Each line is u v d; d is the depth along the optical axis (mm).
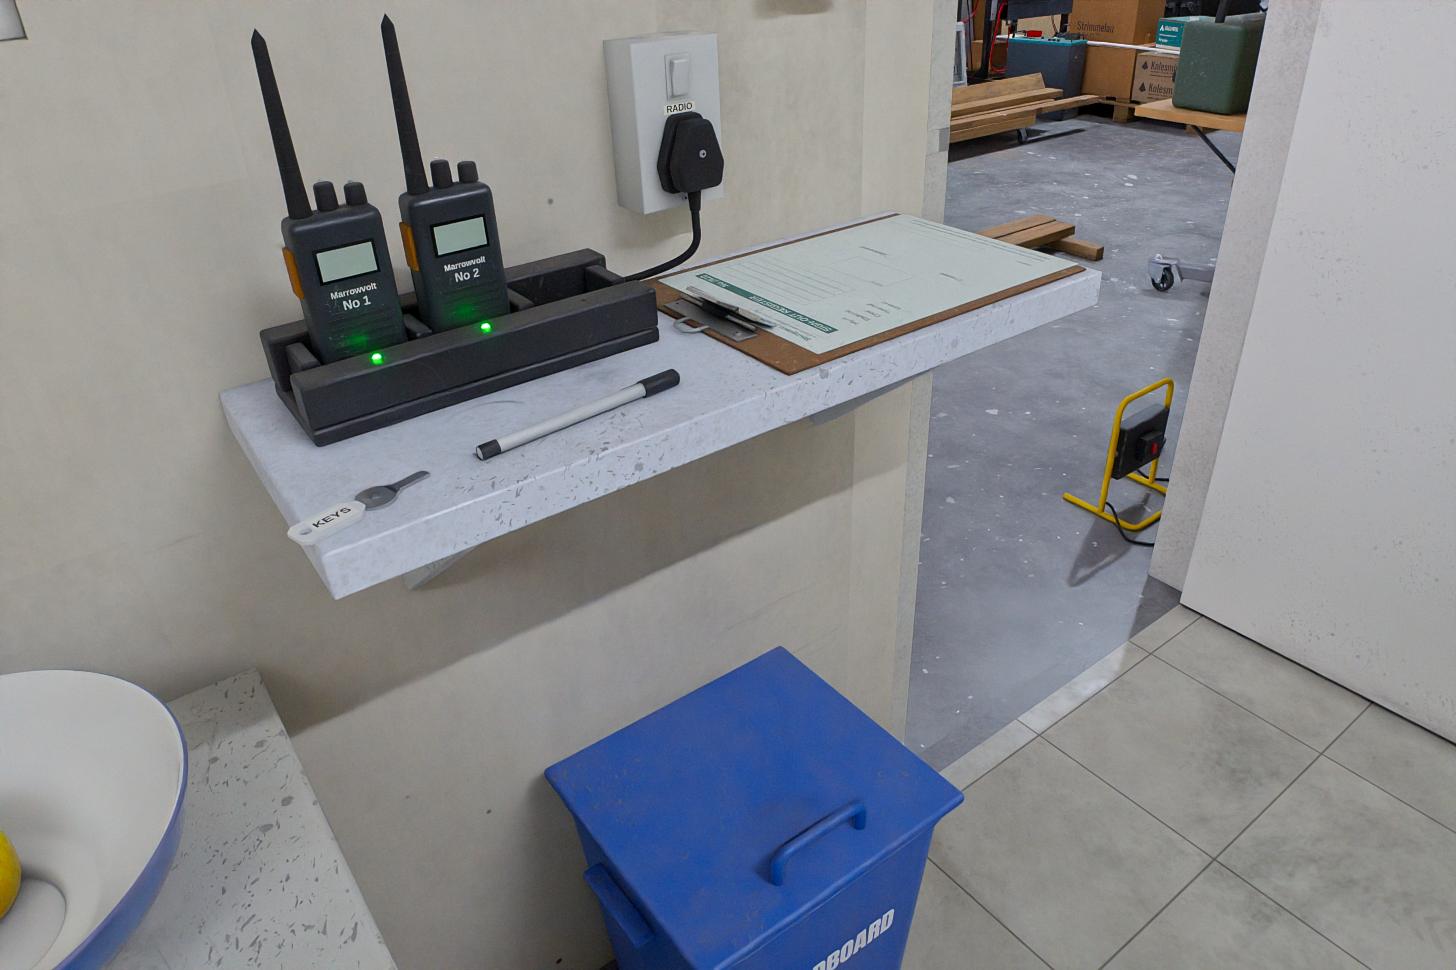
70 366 613
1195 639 1833
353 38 637
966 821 1494
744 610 1119
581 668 1000
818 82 882
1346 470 1564
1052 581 2009
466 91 697
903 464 1189
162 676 733
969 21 7244
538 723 994
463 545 544
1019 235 3759
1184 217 4206
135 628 706
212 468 695
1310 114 1419
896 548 1251
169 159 601
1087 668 1779
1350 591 1628
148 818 570
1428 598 1525
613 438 591
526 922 1110
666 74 740
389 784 909
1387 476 1514
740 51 820
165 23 570
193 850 601
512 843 1043
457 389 636
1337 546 1620
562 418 599
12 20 539
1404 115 1321
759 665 1112
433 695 899
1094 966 1276
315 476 565
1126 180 4777
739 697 1068
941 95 980
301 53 622
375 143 674
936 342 722
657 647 1056
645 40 730
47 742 613
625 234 825
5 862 538
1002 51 7324
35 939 538
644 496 957
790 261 857
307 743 837
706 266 855
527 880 1082
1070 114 6127
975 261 840
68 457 634
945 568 2063
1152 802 1507
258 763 665
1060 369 2896
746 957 816
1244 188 1581
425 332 636
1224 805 1494
